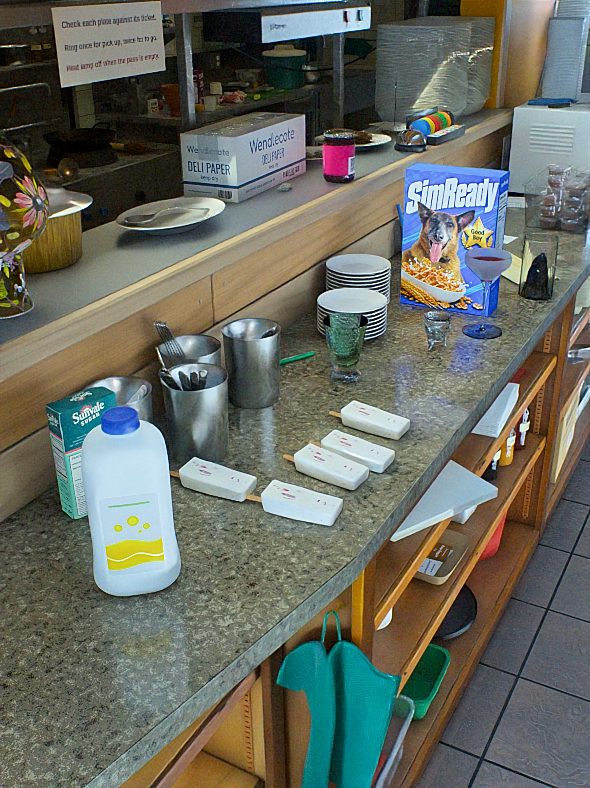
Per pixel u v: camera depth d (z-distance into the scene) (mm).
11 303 1163
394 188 2227
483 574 2413
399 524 1339
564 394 2726
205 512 1232
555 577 2644
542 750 2058
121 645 990
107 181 4300
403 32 2430
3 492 1205
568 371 2879
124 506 996
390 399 1546
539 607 2525
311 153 2082
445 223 1856
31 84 4721
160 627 1017
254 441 1415
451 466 1798
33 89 4818
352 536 1176
